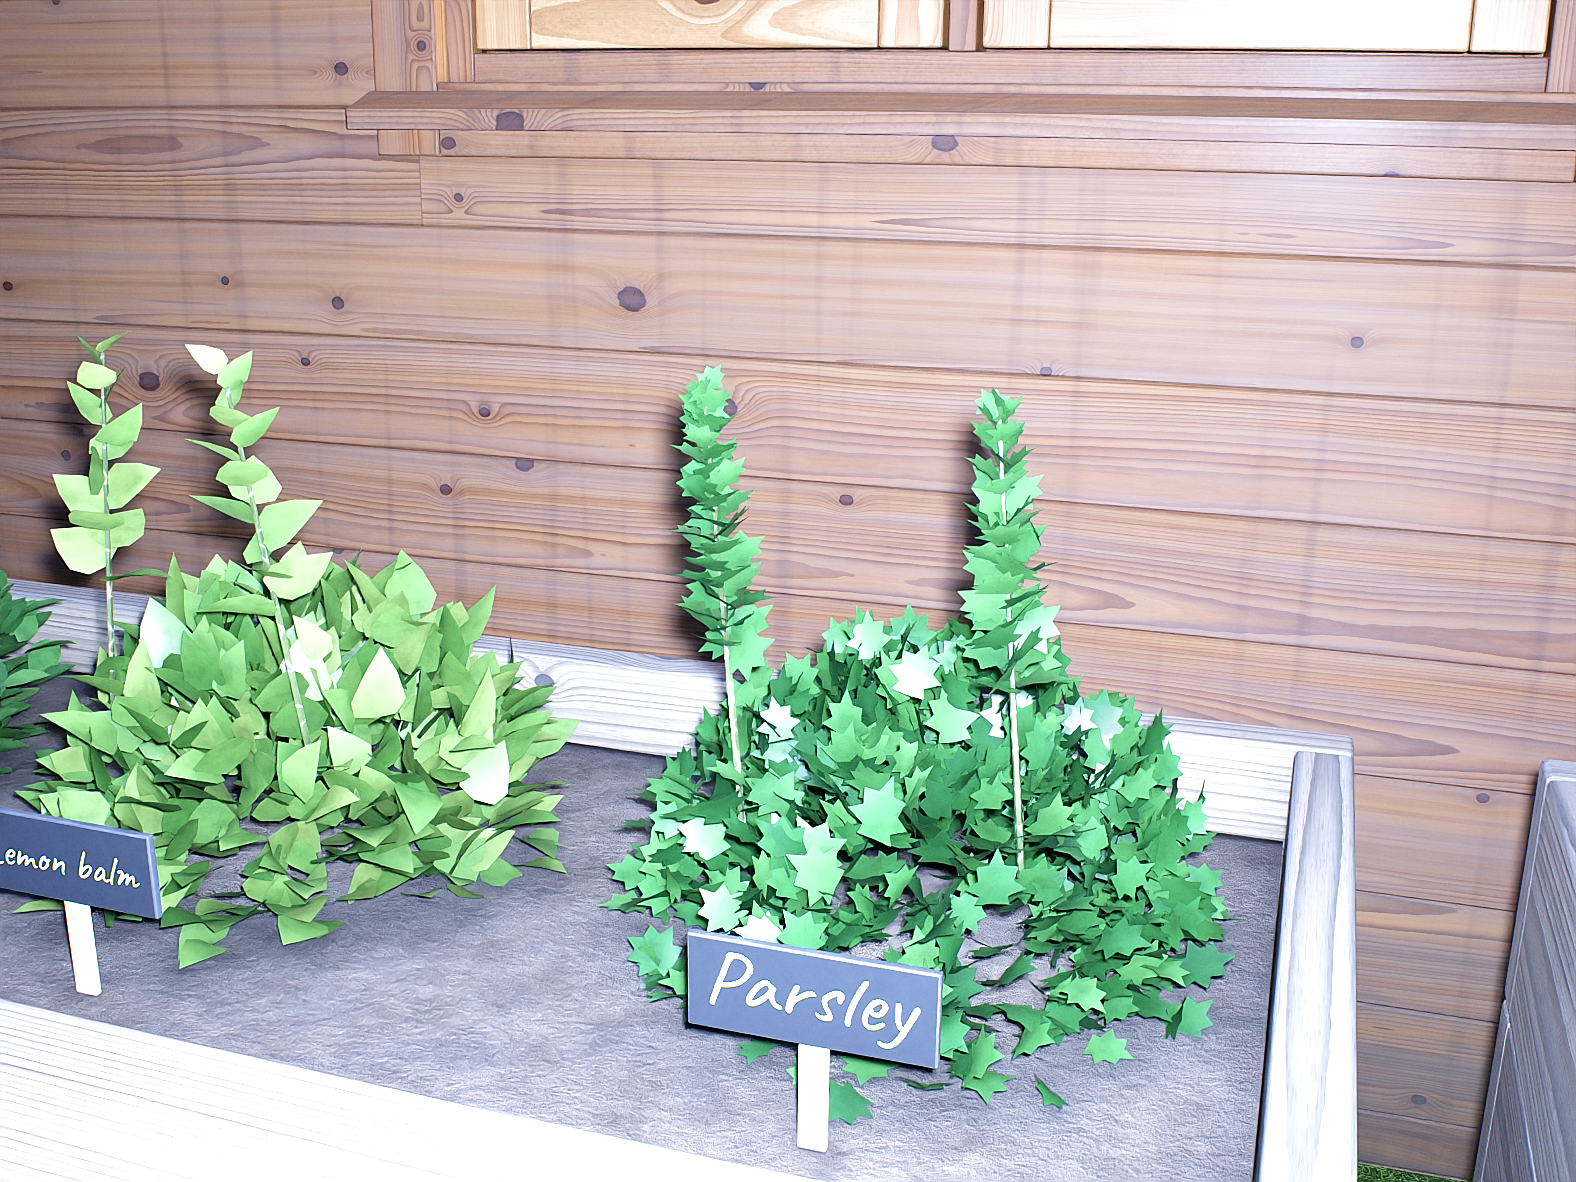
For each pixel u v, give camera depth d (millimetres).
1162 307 1360
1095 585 1442
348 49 1530
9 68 1655
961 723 747
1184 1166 630
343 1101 534
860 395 1463
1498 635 1345
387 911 825
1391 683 1383
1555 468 1296
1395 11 1250
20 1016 580
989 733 766
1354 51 1285
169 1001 738
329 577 964
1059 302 1386
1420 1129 1481
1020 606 668
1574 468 1292
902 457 1466
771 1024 621
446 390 1594
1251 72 1295
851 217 1422
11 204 1698
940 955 669
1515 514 1315
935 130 1321
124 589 1787
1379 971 1454
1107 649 1454
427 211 1549
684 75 1442
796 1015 617
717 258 1471
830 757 729
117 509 1760
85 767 832
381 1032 718
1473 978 1428
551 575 1612
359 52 1527
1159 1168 628
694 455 683
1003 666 665
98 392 1727
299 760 782
